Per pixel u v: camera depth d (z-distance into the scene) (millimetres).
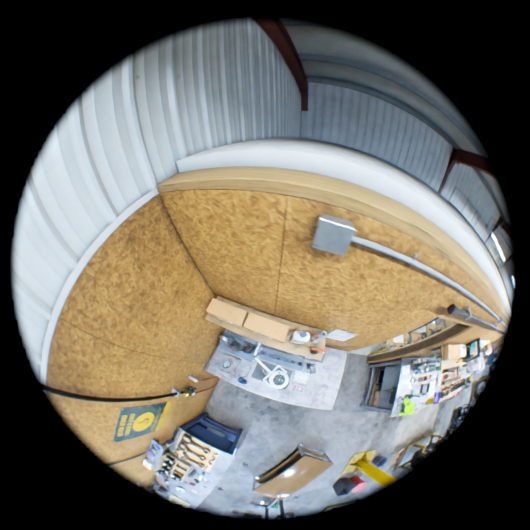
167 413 647
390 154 1936
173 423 696
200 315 1067
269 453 935
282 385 901
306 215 356
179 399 846
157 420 500
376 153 2152
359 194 281
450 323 729
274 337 882
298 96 1569
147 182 398
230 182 351
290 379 1207
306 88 1353
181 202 474
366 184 324
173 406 746
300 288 641
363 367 1780
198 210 482
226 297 1150
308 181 310
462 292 188
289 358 1224
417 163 1573
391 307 488
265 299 881
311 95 1601
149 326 574
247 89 542
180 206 494
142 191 398
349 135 2152
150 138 297
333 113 1834
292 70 716
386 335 722
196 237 627
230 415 1445
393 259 325
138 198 394
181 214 532
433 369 712
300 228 397
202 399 1345
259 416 1449
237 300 1101
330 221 306
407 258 280
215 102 438
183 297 829
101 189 216
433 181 1533
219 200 416
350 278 468
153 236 520
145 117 208
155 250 552
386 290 430
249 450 981
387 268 360
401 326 569
